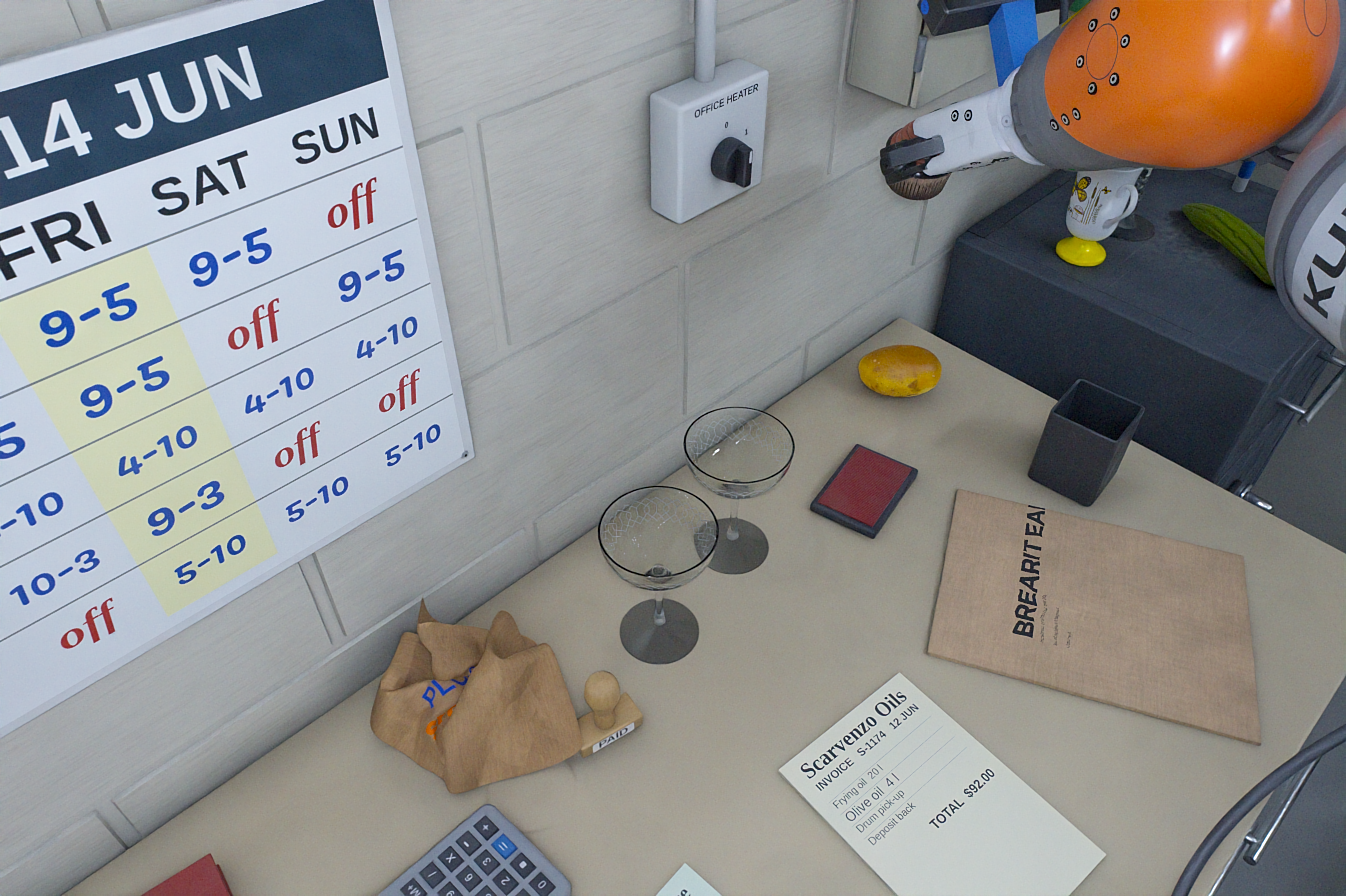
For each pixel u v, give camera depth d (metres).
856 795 0.790
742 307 0.994
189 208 0.531
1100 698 0.854
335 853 0.759
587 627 0.911
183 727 0.743
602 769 0.810
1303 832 1.533
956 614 0.918
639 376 0.930
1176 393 1.130
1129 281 1.178
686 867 0.748
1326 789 1.584
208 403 0.600
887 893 0.739
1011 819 0.776
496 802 0.789
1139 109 0.555
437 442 0.760
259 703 0.792
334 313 0.632
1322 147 0.451
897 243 1.162
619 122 0.743
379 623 0.848
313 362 0.640
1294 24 0.504
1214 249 1.229
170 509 0.620
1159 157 0.589
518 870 0.734
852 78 0.913
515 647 0.859
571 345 0.836
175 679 0.713
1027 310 1.223
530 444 0.865
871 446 1.087
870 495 1.016
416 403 0.723
